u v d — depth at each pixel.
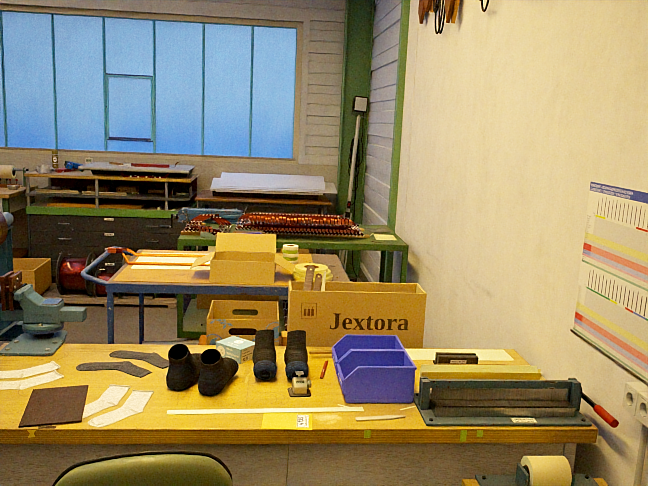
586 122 2.183
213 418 1.907
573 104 2.280
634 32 1.910
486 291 3.115
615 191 1.988
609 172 2.027
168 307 5.785
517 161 2.775
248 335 2.604
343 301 2.607
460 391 2.022
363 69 6.926
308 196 6.585
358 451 1.946
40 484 1.875
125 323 5.322
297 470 1.940
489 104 3.147
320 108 7.053
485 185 3.172
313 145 7.123
